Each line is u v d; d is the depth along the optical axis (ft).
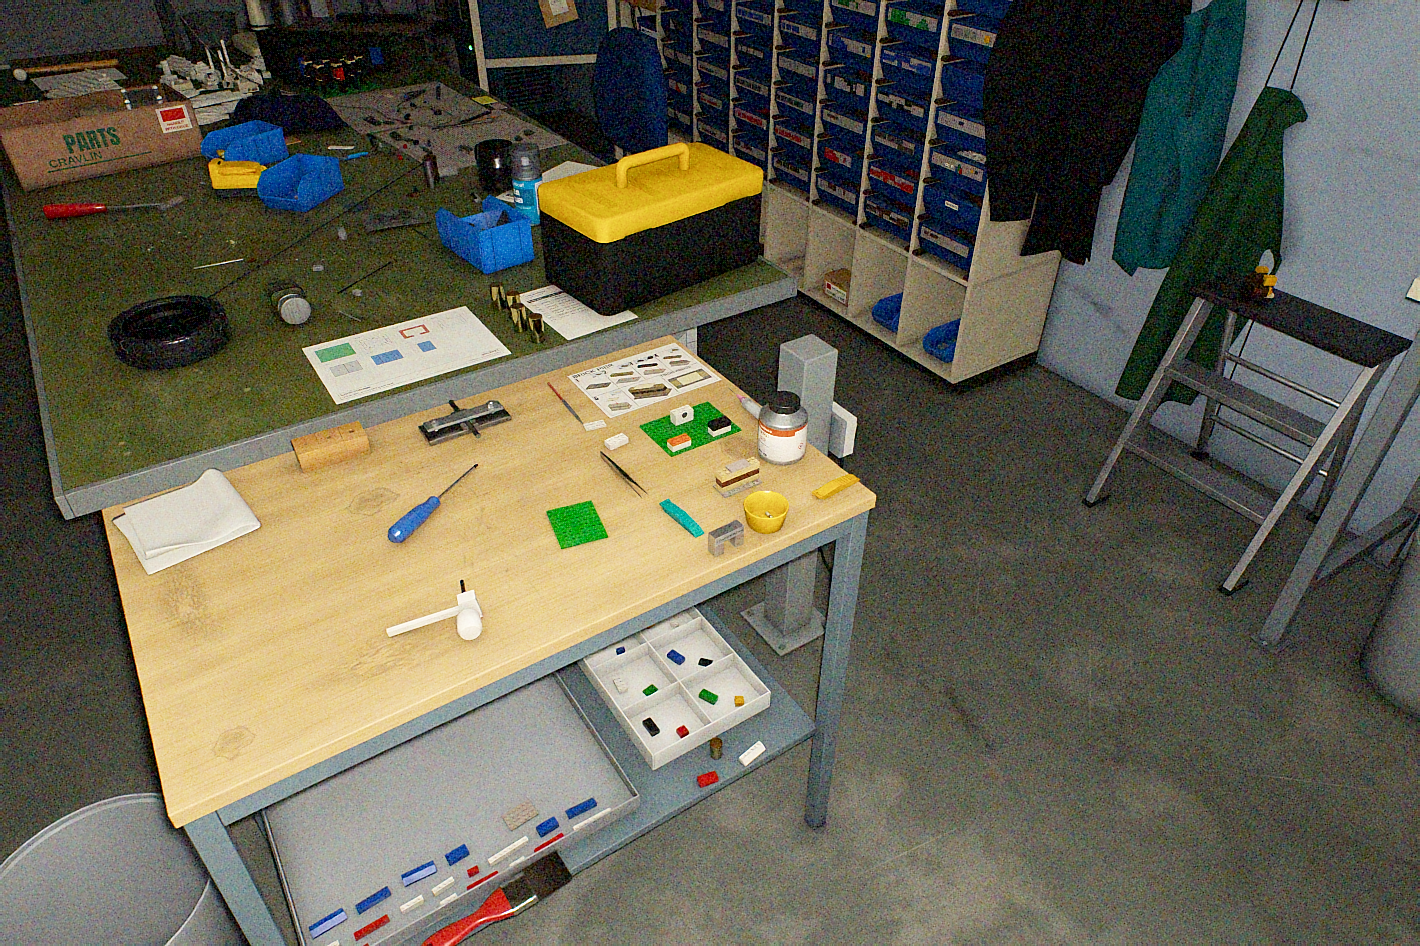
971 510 8.283
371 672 3.399
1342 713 6.526
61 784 6.029
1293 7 7.160
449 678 3.378
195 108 8.861
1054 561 7.753
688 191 5.585
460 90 9.554
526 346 5.329
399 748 5.141
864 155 9.654
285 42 9.603
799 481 4.325
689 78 12.633
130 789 5.998
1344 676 6.792
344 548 3.939
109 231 6.597
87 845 4.650
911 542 7.934
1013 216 8.373
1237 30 7.354
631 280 5.578
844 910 5.373
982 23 8.444
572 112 17.864
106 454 4.470
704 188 5.635
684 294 5.870
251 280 5.991
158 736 3.176
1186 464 7.750
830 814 5.863
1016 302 9.549
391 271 6.114
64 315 5.591
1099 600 7.391
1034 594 7.440
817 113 10.055
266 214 6.874
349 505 4.169
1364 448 5.976
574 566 3.855
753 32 10.644
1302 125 7.366
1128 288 9.105
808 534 4.102
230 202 7.056
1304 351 7.910
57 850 4.549
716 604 7.331
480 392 5.162
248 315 5.609
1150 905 5.415
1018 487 8.554
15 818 5.838
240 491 4.247
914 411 9.565
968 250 8.892
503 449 4.518
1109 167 8.199
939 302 10.175
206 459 4.495
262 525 4.057
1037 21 7.547
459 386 5.068
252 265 6.171
